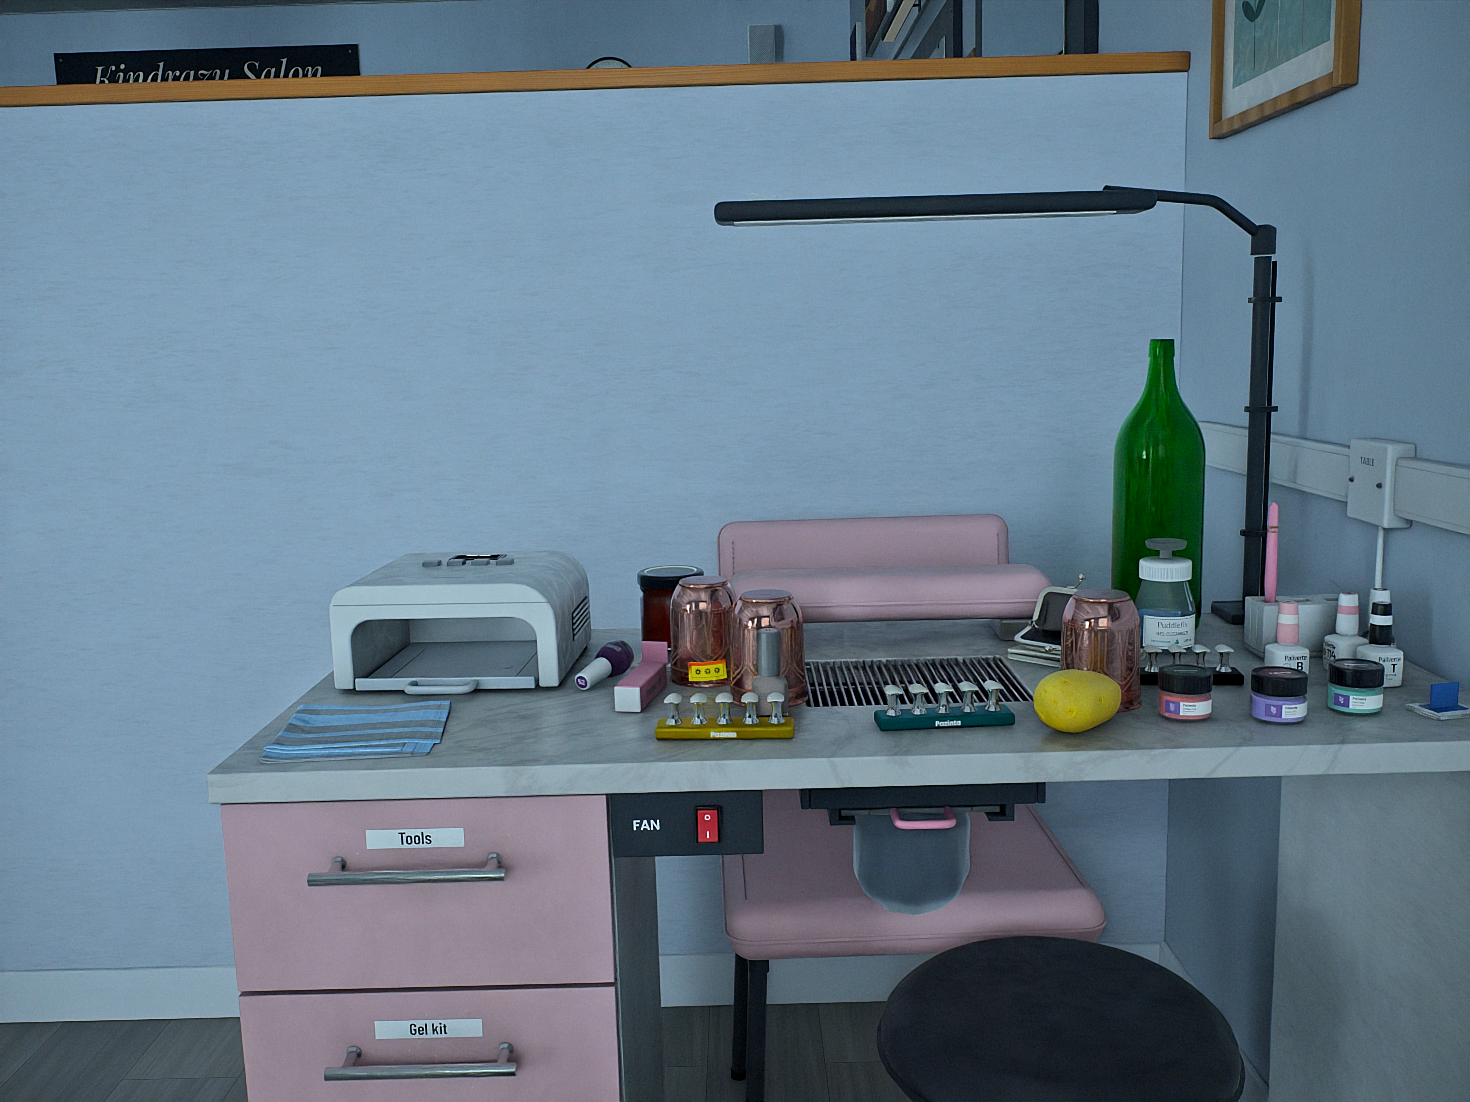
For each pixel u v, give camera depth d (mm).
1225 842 1867
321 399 2012
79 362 2004
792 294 1985
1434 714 1098
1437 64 1253
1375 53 1372
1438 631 1279
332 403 2013
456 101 1941
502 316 1991
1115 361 2000
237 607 2065
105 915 2148
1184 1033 1170
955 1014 1213
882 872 1258
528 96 1939
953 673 1359
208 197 1964
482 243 1974
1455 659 1250
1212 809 1916
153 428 2020
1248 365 1736
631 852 1059
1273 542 1311
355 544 2048
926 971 1298
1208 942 1948
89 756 2105
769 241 1972
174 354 2002
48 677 2084
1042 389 2007
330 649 2075
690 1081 1941
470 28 7226
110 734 2099
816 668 1352
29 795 2116
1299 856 1488
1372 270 1392
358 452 2025
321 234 1972
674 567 1447
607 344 1998
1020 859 1556
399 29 7228
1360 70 1406
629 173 1957
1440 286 1259
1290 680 1085
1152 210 1964
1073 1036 1167
